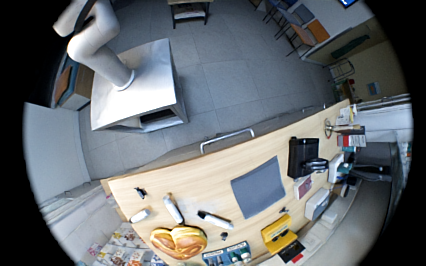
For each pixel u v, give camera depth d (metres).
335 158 0.313
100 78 0.316
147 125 0.872
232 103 1.195
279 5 1.020
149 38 1.019
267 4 1.264
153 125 0.884
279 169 0.251
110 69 0.224
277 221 0.244
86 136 0.795
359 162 0.260
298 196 0.250
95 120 0.311
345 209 0.192
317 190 0.301
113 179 0.177
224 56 1.210
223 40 1.224
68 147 0.518
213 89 1.160
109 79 0.257
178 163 0.215
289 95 1.386
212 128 1.138
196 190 0.215
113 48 0.891
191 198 0.211
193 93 1.116
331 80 1.855
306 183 0.253
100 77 0.316
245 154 0.240
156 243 0.146
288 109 1.363
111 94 0.335
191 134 1.093
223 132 1.159
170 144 1.046
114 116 0.338
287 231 0.232
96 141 0.840
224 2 1.306
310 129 0.293
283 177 0.260
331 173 0.300
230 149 0.233
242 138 0.410
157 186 0.198
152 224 0.185
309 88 1.526
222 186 0.226
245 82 1.243
